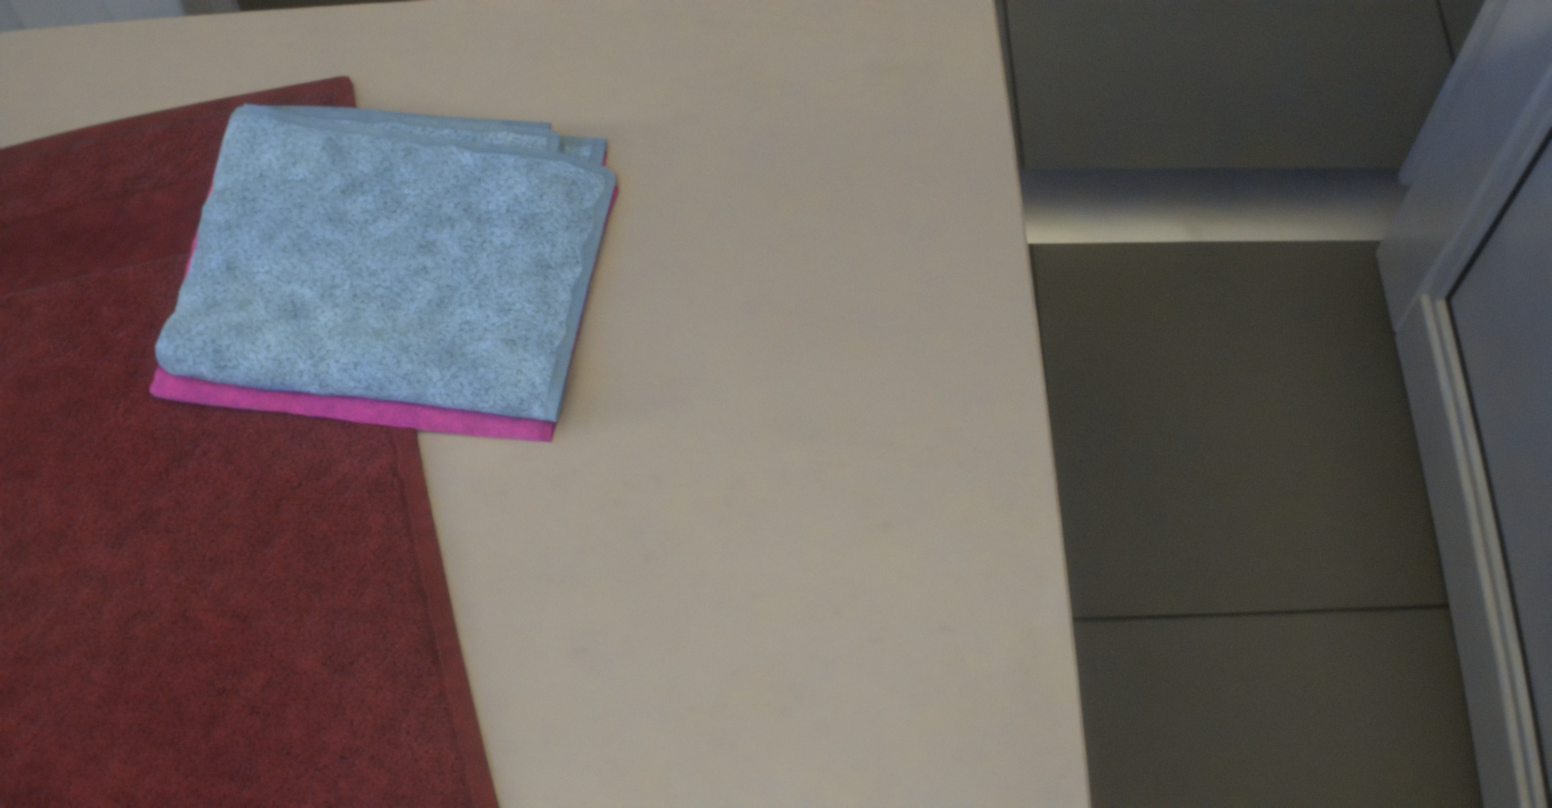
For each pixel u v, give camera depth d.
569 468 0.911
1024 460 0.912
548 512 0.903
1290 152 1.910
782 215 0.965
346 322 0.910
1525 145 1.468
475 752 0.853
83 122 0.990
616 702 0.867
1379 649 1.705
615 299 0.946
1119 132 1.918
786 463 0.912
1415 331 1.748
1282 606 1.722
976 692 0.868
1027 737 0.860
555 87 0.996
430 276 0.924
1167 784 1.658
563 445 0.916
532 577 0.890
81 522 0.897
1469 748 1.667
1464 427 1.660
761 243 0.958
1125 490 1.767
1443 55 1.960
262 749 0.853
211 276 0.920
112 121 0.986
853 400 0.925
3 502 0.901
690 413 0.922
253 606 0.880
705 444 0.916
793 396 0.926
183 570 0.887
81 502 0.901
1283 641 1.709
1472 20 1.979
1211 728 1.677
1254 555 1.741
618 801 0.848
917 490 0.907
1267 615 1.718
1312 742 1.671
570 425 0.920
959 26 1.010
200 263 0.924
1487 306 1.615
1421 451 1.755
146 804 0.843
